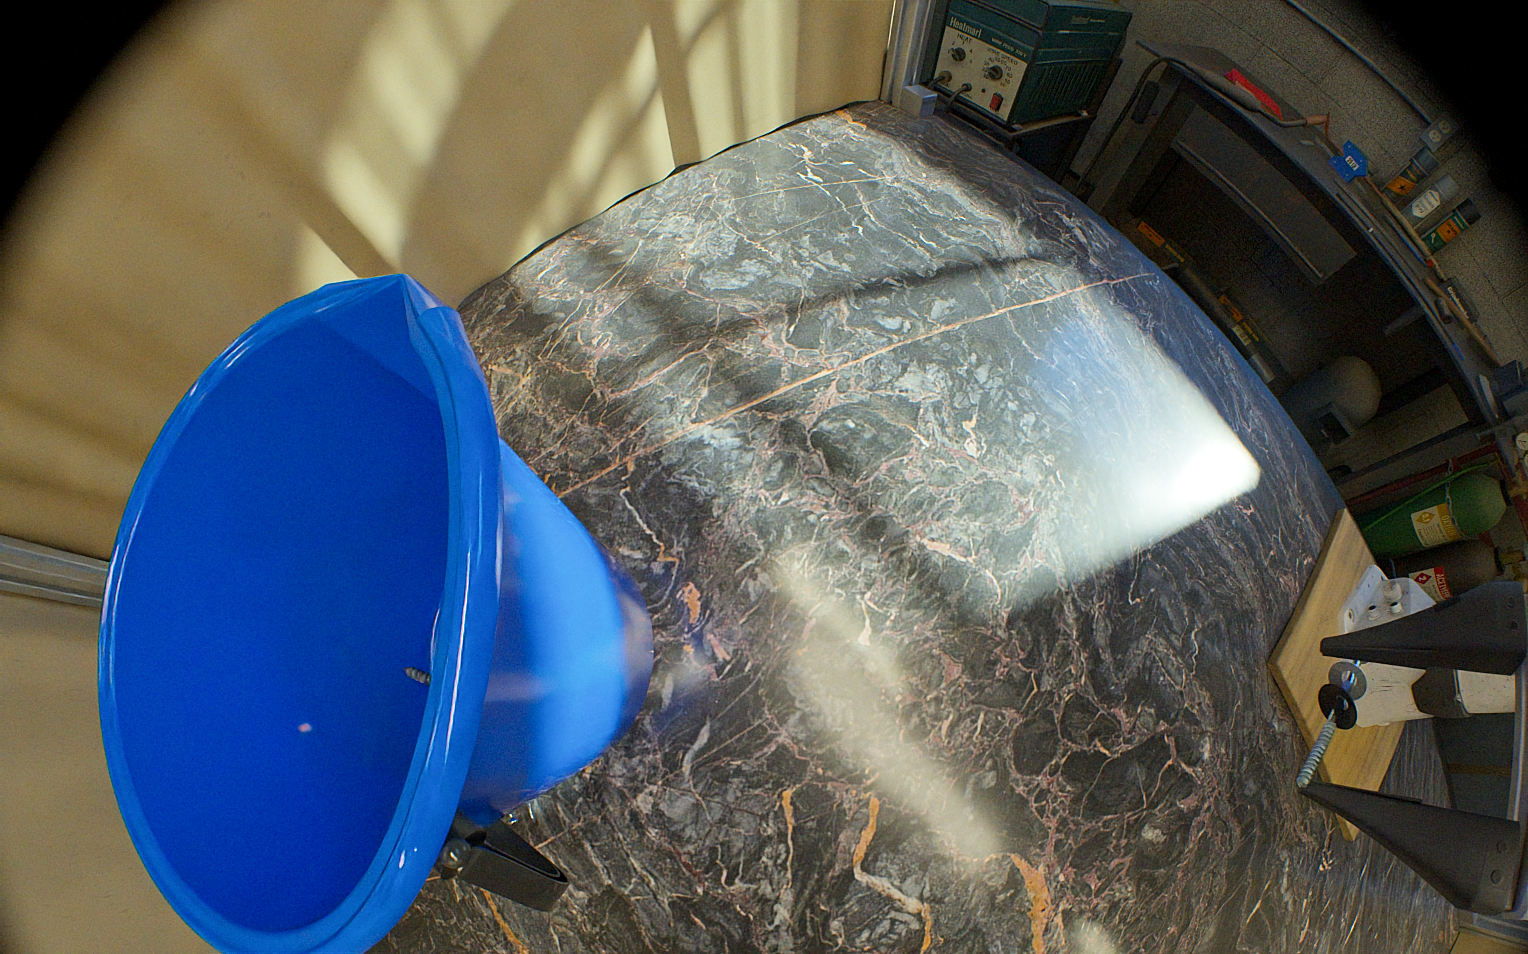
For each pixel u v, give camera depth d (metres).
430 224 0.330
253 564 0.192
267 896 0.113
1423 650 0.083
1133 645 0.354
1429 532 0.631
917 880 0.332
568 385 0.406
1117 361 0.399
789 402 0.395
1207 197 0.900
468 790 0.132
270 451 0.173
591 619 0.219
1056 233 0.431
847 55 0.398
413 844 0.091
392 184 0.269
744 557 0.375
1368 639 0.105
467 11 0.172
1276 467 0.379
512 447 0.397
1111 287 0.417
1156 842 0.326
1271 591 0.357
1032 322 0.407
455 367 0.110
